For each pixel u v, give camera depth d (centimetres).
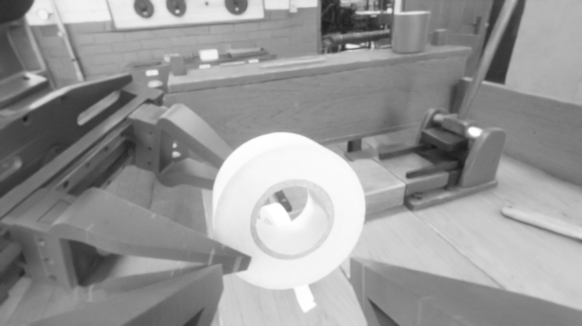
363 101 75.7
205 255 13.3
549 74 191.2
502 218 51.6
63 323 5.5
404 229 50.6
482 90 74.1
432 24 271.3
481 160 55.8
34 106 13.3
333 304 38.7
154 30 239.3
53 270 12.3
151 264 13.8
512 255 44.2
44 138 14.4
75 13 219.4
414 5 285.5
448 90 82.8
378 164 61.9
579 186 58.7
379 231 50.5
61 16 217.7
